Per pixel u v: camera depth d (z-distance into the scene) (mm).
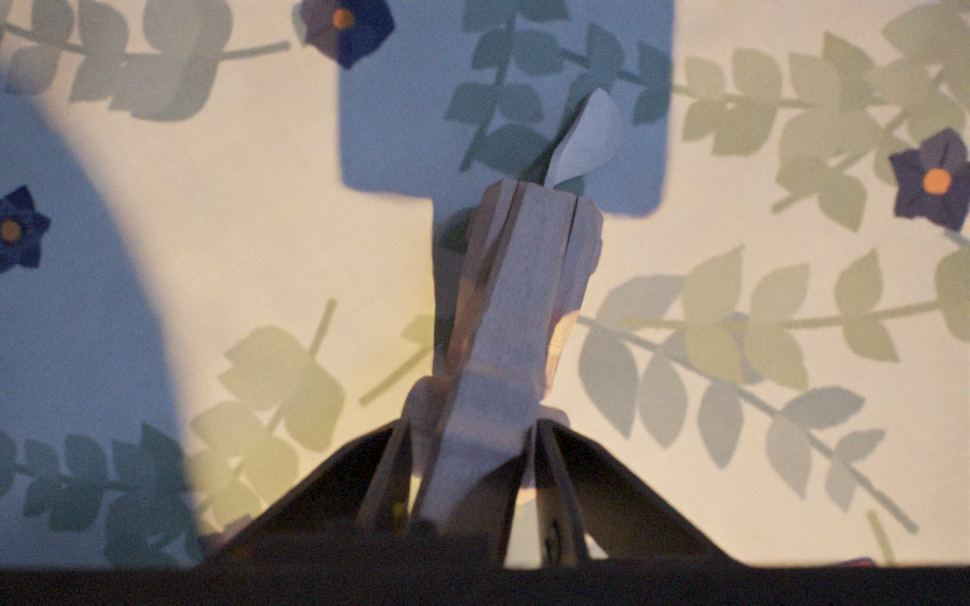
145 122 209
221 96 207
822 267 193
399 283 203
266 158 206
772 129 194
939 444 192
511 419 112
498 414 112
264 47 205
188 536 210
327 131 204
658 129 196
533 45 199
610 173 198
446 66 201
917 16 190
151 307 210
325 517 99
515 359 124
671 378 197
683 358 197
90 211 211
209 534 210
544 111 199
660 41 196
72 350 212
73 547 213
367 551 50
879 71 191
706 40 195
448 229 202
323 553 50
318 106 204
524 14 199
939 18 190
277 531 88
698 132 195
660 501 90
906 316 192
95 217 211
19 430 214
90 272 211
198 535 210
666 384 197
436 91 201
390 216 203
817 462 194
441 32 201
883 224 192
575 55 198
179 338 209
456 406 112
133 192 210
